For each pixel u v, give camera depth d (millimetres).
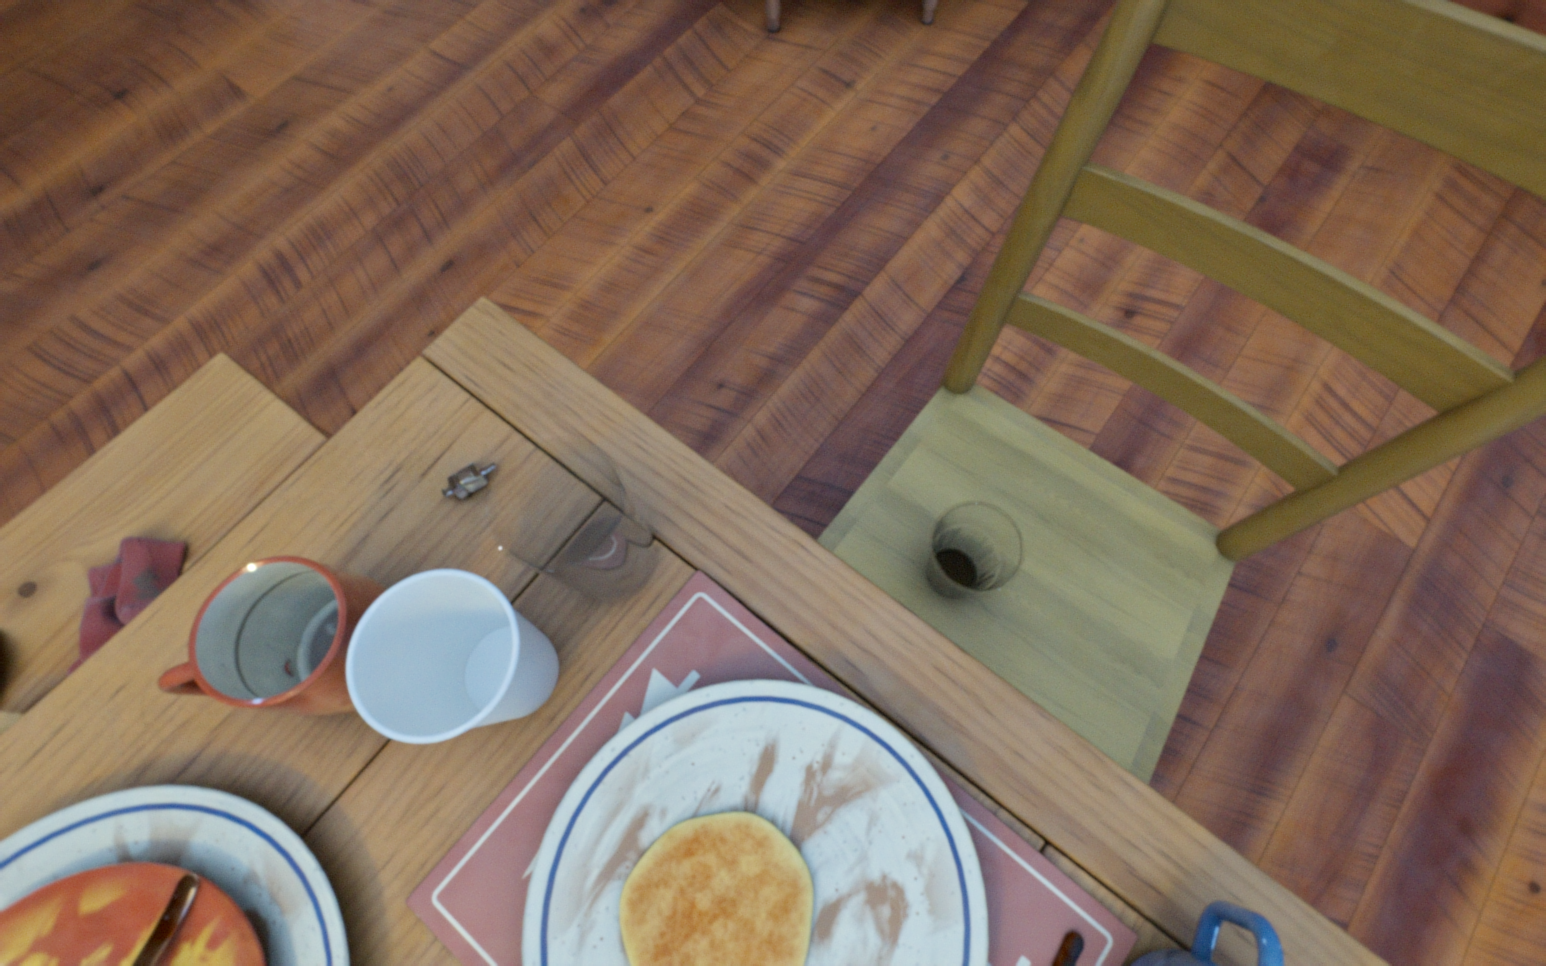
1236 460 1345
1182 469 1338
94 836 419
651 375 1390
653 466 514
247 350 1400
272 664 433
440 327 1421
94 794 442
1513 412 505
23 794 442
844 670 469
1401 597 1264
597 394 532
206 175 1535
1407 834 1141
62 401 1361
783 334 1422
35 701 752
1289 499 700
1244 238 544
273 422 854
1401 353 539
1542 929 1103
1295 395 1390
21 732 453
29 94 1595
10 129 1563
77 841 418
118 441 844
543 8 1705
